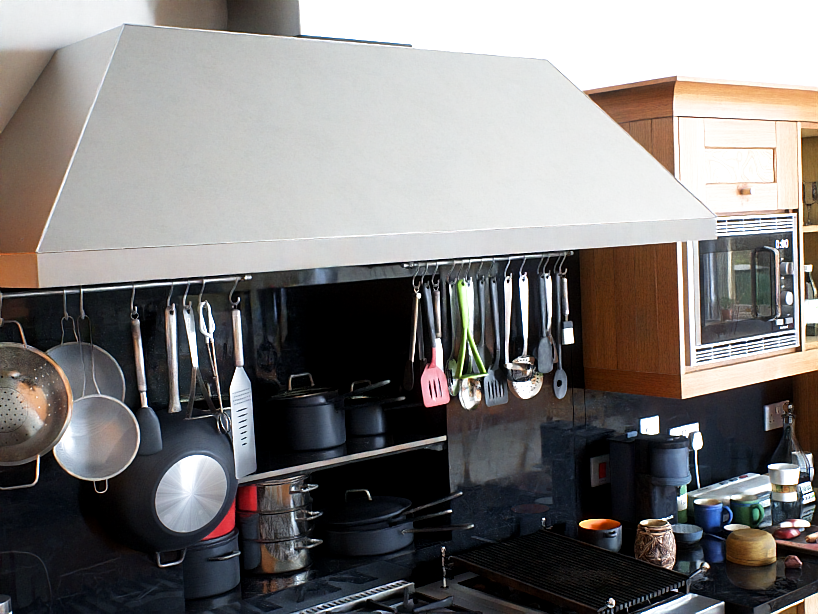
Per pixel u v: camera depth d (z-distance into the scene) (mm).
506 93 2546
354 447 2822
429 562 2894
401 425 3065
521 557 2844
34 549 2231
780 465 3373
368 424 2964
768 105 3200
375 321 3115
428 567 2893
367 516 2836
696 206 2706
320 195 2045
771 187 3237
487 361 2917
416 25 2845
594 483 3283
